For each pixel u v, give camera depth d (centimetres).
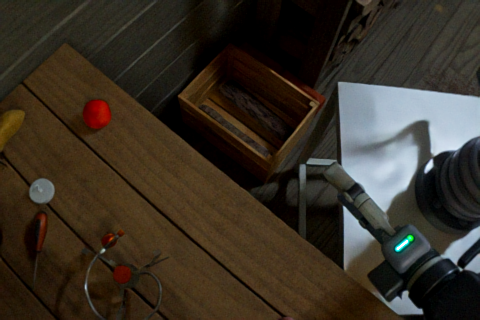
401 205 92.1
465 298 25.6
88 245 72.4
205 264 69.8
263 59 169.7
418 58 190.4
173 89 156.8
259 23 158.0
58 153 75.0
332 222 161.2
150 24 114.1
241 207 73.4
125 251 69.7
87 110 72.9
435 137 98.5
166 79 145.7
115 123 77.6
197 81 153.6
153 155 75.9
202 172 75.2
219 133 151.8
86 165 74.5
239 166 167.1
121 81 121.8
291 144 156.9
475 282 25.9
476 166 72.5
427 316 26.5
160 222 71.8
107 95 79.6
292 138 146.9
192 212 72.7
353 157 95.5
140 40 115.5
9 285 66.4
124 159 75.3
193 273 69.2
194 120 159.1
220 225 72.2
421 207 90.9
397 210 91.7
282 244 71.6
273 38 163.4
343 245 88.6
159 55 130.3
